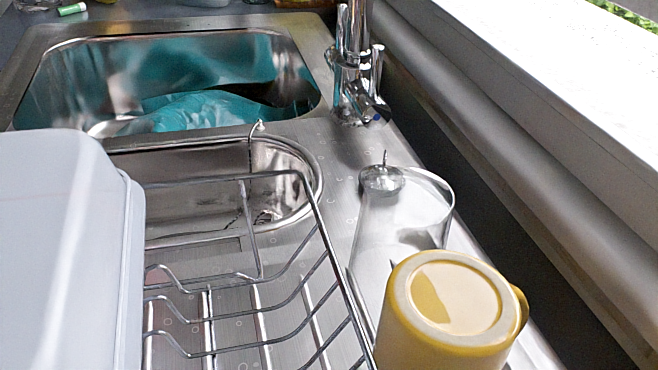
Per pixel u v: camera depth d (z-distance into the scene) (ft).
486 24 1.852
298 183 1.838
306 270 1.369
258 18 2.899
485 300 0.912
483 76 1.706
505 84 1.588
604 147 1.208
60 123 2.441
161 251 1.393
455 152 1.857
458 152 1.858
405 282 0.932
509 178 1.414
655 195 1.095
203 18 2.848
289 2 3.093
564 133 1.352
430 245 1.448
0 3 4.602
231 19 2.867
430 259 0.983
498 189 1.666
